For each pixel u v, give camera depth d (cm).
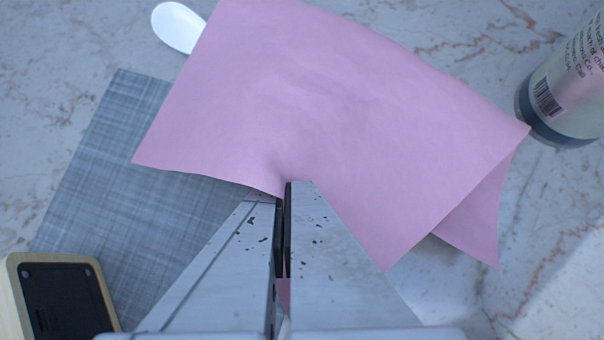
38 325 16.3
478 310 19.8
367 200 15.0
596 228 20.2
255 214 10.0
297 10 21.0
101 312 20.7
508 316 19.6
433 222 16.9
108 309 21.4
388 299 6.9
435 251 20.9
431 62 24.1
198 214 23.0
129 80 26.3
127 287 22.3
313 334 5.8
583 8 23.9
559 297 19.5
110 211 23.8
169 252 22.6
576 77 17.0
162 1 28.1
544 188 21.1
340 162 14.2
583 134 19.4
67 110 26.4
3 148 26.2
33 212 24.6
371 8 25.7
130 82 26.3
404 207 16.3
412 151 17.2
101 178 24.5
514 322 19.5
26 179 25.3
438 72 19.9
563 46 18.2
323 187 13.6
